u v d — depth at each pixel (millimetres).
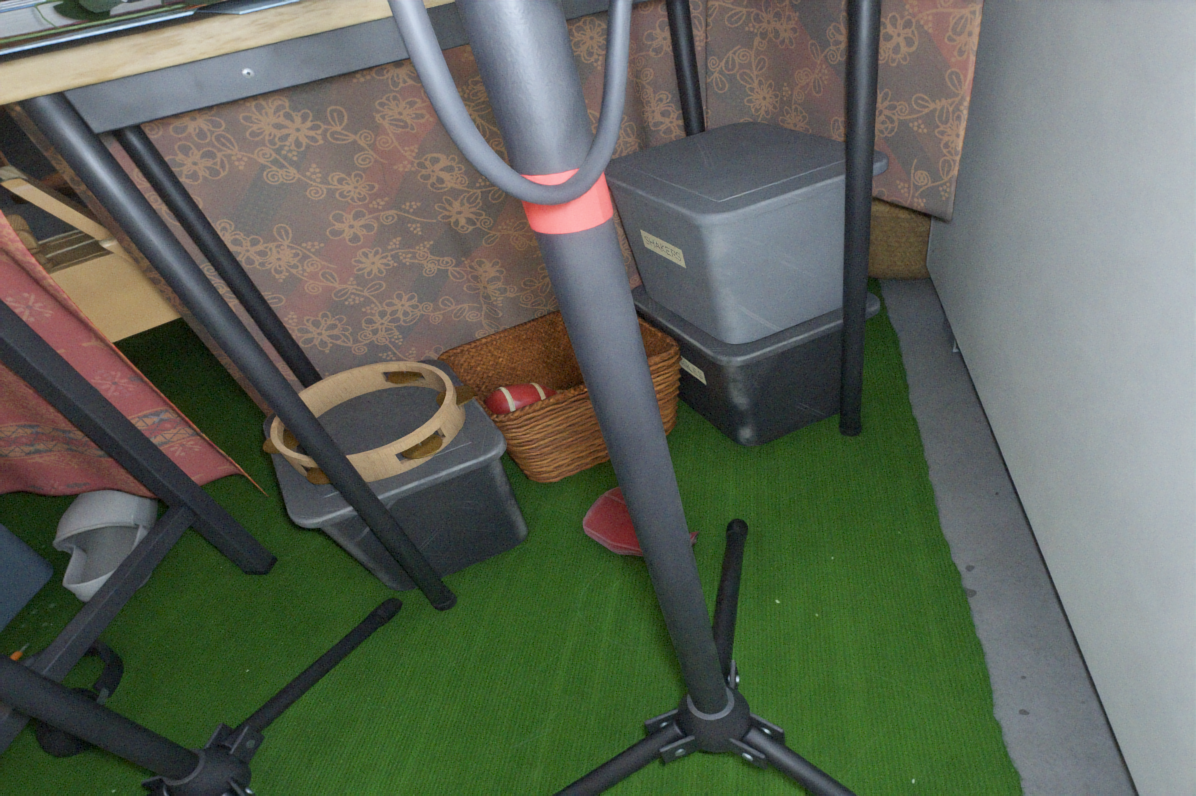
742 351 873
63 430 884
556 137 202
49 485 997
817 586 823
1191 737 439
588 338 257
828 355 946
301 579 958
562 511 985
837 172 759
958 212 927
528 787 691
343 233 898
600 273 237
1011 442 762
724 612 677
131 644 914
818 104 853
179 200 745
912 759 656
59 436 908
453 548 887
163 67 409
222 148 787
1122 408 505
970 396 1048
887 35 718
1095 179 526
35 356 690
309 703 804
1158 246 445
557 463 1001
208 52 411
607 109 198
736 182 776
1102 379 534
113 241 828
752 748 526
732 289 811
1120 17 475
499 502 867
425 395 901
